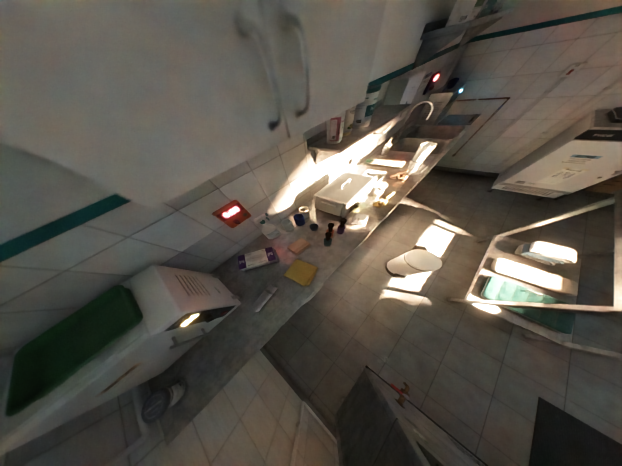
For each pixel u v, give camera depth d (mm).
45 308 428
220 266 870
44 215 325
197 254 703
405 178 1065
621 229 664
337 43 279
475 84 1517
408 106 875
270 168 675
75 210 351
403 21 671
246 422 661
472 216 1720
